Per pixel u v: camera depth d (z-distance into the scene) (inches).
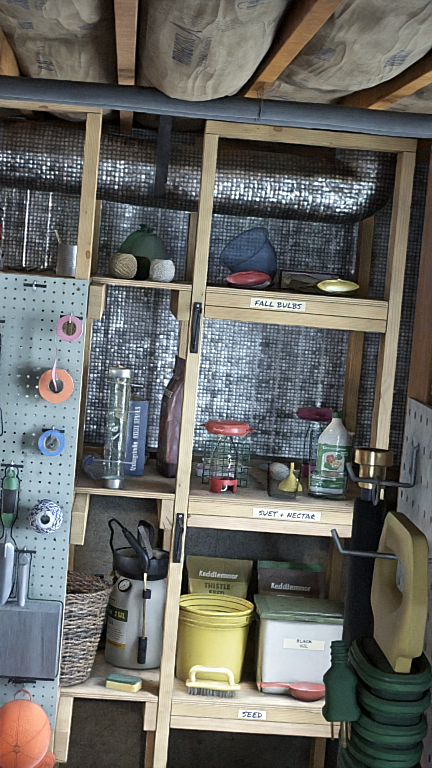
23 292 148.28
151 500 193.04
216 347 196.21
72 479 150.37
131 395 180.96
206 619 170.20
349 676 40.95
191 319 162.02
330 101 153.83
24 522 150.45
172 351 195.83
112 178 166.90
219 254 195.13
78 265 148.62
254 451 197.80
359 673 41.18
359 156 167.86
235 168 167.25
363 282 186.28
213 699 166.55
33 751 147.63
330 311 162.95
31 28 117.99
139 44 114.11
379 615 43.24
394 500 195.17
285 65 112.33
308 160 168.74
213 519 164.26
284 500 165.97
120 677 167.80
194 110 124.57
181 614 172.33
